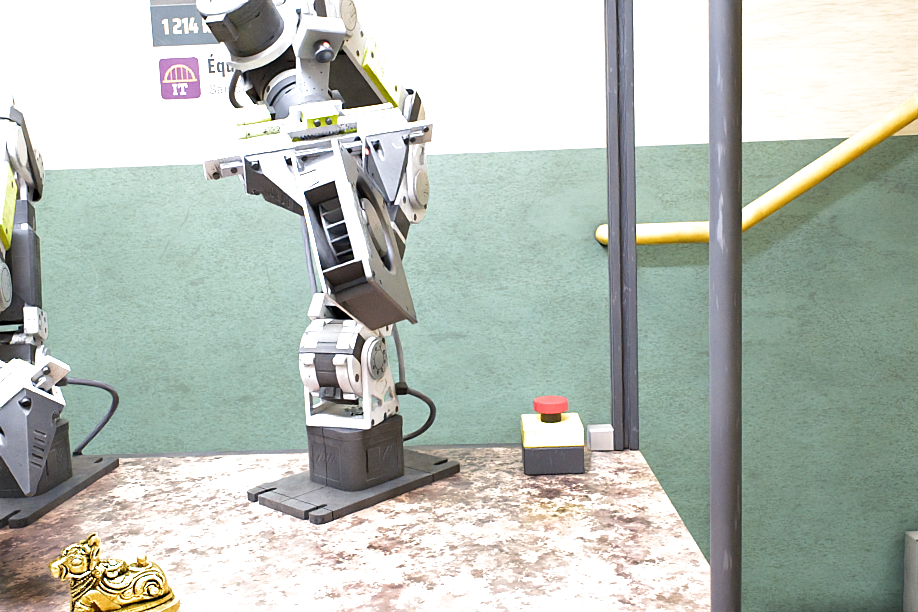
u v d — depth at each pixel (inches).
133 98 66.48
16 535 33.14
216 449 69.75
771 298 67.02
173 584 28.22
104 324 68.74
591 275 67.18
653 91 65.34
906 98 64.89
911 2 64.04
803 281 66.79
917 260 66.35
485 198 66.68
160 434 69.73
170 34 65.79
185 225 67.58
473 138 66.14
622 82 39.23
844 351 67.37
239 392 69.12
